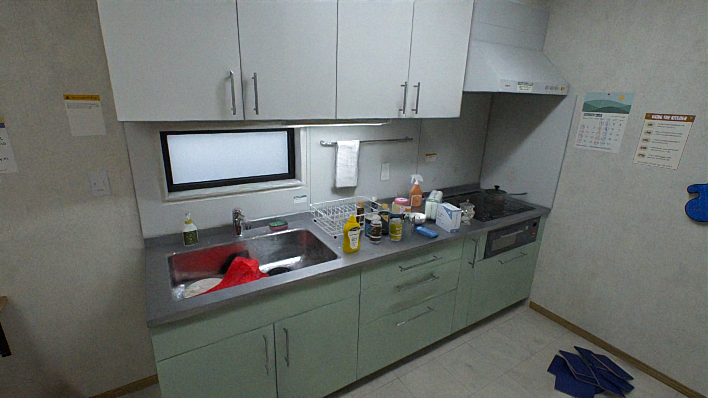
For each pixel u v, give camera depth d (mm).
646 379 2016
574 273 2352
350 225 1629
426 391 1886
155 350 1198
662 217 1899
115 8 1099
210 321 1279
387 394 1860
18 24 1232
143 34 1156
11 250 1398
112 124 1461
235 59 1330
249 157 1944
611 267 2150
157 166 1597
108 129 1458
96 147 1453
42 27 1267
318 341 1603
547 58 2289
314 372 1645
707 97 1685
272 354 1479
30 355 1535
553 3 2239
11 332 1474
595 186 2168
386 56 1693
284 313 1452
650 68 1858
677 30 1746
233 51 1319
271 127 1830
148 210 1623
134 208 1594
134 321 1735
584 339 2338
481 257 2152
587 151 2181
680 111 1777
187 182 1804
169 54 1211
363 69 1644
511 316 2561
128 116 1197
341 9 1503
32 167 1361
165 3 1165
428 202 2102
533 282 2627
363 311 1710
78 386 1678
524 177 2573
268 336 1441
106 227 1555
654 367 2024
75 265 1531
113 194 1534
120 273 1639
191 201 1721
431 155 2537
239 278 1623
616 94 2006
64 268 1512
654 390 1940
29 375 1554
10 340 1480
